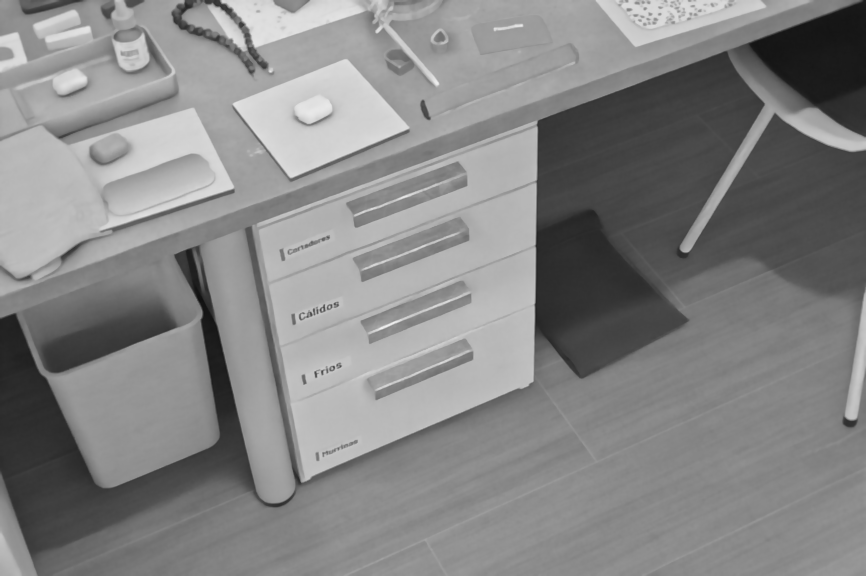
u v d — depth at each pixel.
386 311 1.956
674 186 2.579
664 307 2.359
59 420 2.270
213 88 1.653
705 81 2.779
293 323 1.886
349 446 2.128
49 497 2.168
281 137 1.578
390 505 2.131
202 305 2.428
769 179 2.581
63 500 2.163
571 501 2.122
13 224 1.463
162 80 1.618
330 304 1.895
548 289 2.404
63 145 1.523
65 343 2.190
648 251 2.470
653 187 2.580
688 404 2.238
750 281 2.411
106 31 1.738
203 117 1.618
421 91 1.633
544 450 2.189
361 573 2.053
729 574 2.026
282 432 2.031
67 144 1.596
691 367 2.289
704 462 2.160
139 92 1.614
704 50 1.688
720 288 2.403
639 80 1.670
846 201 2.534
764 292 2.393
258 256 1.801
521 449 2.192
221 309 1.809
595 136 2.682
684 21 1.701
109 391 2.014
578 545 2.070
